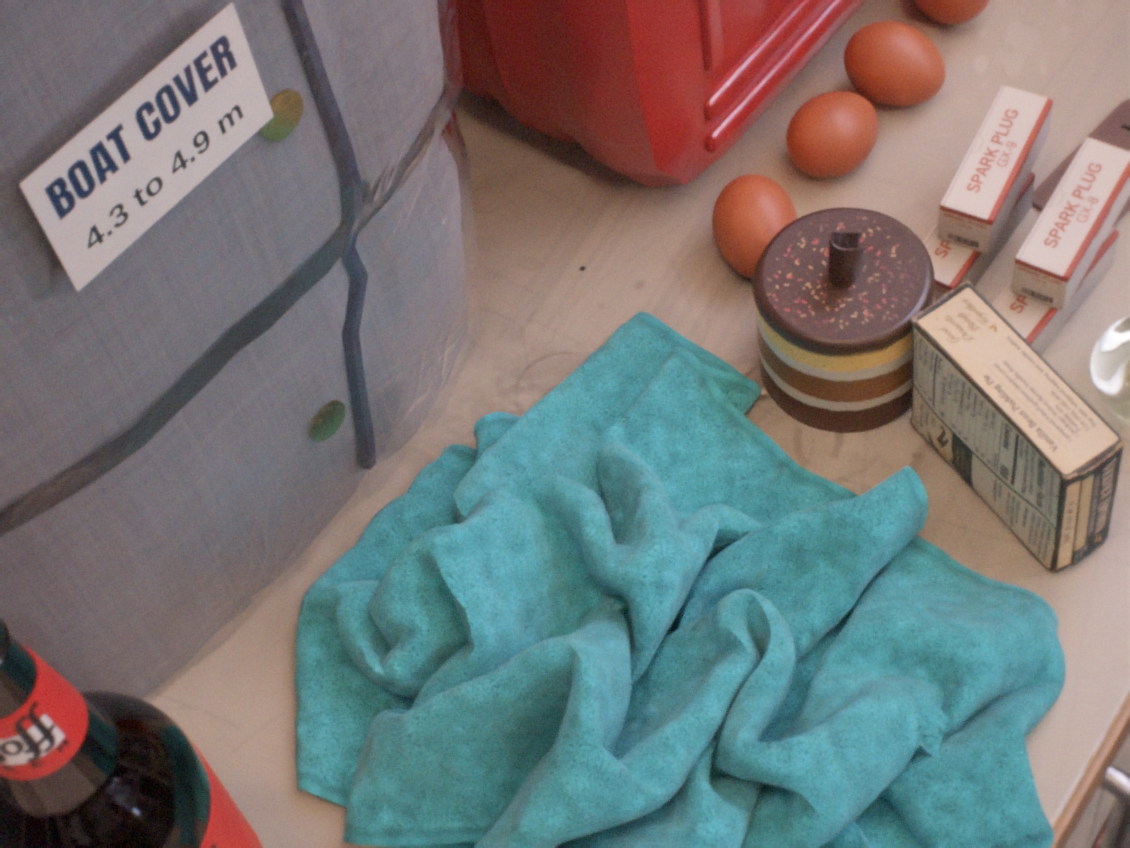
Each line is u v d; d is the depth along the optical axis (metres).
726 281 1.040
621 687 0.849
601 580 0.892
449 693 0.854
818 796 0.821
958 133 1.076
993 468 0.913
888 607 0.895
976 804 0.842
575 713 0.818
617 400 0.988
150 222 0.721
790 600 0.914
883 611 0.893
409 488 0.973
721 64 0.997
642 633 0.873
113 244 0.711
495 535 0.890
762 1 0.999
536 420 0.969
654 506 0.888
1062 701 0.892
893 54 1.057
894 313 0.925
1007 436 0.882
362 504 0.990
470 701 0.848
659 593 0.871
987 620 0.884
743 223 1.008
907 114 1.087
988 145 0.998
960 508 0.951
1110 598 0.917
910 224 1.046
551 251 1.063
